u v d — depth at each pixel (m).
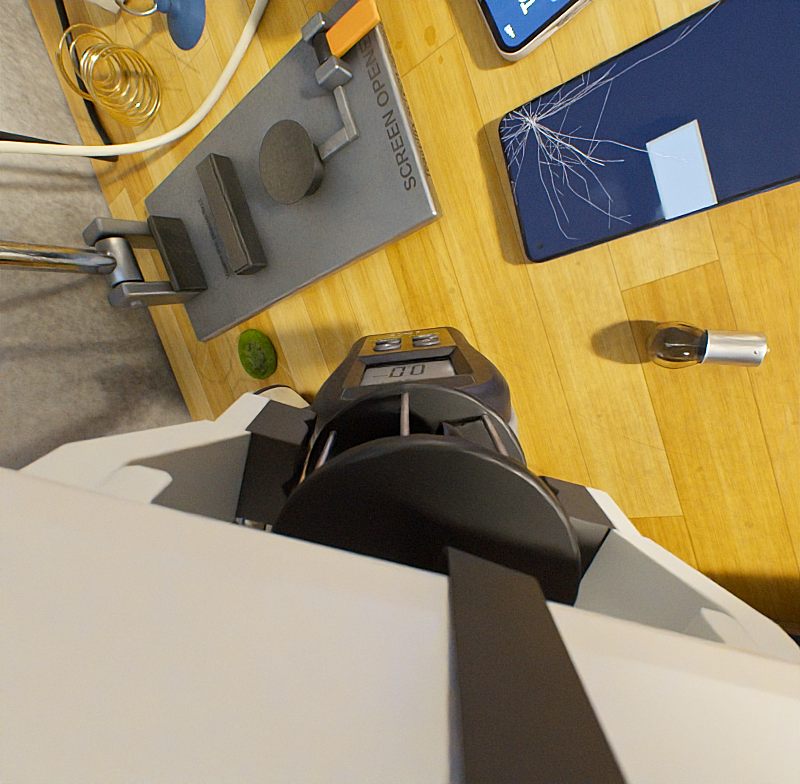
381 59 0.224
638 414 0.222
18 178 0.361
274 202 0.284
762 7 0.157
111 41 0.330
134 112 0.357
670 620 0.065
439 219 0.249
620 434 0.229
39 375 0.343
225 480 0.067
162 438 0.058
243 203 0.294
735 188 0.174
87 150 0.289
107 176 0.399
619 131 0.187
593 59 0.193
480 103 0.222
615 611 0.073
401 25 0.231
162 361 0.428
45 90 0.394
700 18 0.166
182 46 0.310
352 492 0.057
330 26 0.224
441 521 0.058
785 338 0.185
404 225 0.241
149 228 0.321
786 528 0.203
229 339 0.371
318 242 0.275
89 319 0.382
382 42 0.223
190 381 0.417
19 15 0.389
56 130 0.394
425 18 0.224
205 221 0.322
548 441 0.250
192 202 0.324
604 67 0.184
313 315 0.316
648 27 0.181
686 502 0.222
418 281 0.266
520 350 0.245
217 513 0.069
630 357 0.217
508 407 0.105
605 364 0.224
